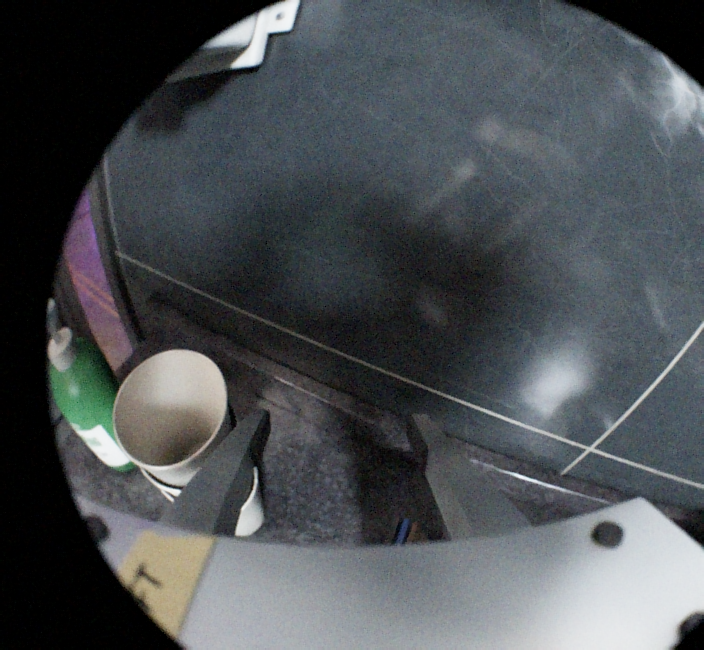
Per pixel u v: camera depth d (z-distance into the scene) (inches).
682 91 3.50
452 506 3.86
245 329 12.10
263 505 10.23
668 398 8.40
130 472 9.25
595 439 10.42
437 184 6.77
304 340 11.39
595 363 8.53
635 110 4.30
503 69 4.66
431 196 7.00
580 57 3.96
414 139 6.19
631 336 7.64
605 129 4.85
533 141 5.55
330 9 4.13
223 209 8.62
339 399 12.35
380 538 11.00
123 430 4.87
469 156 6.16
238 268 10.08
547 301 7.85
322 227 8.26
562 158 5.59
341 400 12.34
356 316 9.96
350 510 11.47
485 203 6.76
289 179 7.51
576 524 1.99
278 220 8.44
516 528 3.25
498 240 7.25
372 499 11.98
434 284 8.50
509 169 6.11
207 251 9.98
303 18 4.31
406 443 12.33
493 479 12.37
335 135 6.48
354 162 6.86
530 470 12.05
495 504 3.69
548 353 8.82
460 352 9.71
